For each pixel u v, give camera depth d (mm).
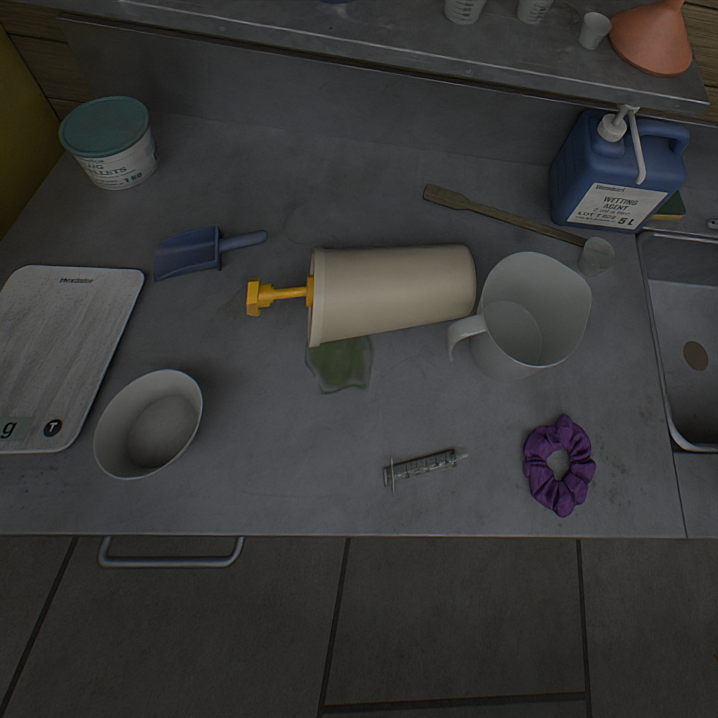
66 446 635
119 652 1082
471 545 1330
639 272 1004
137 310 760
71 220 817
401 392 774
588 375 856
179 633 1118
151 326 751
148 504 631
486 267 934
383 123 1003
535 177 1090
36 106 944
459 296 798
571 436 786
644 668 1260
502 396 804
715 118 1022
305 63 881
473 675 1183
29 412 646
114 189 862
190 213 869
